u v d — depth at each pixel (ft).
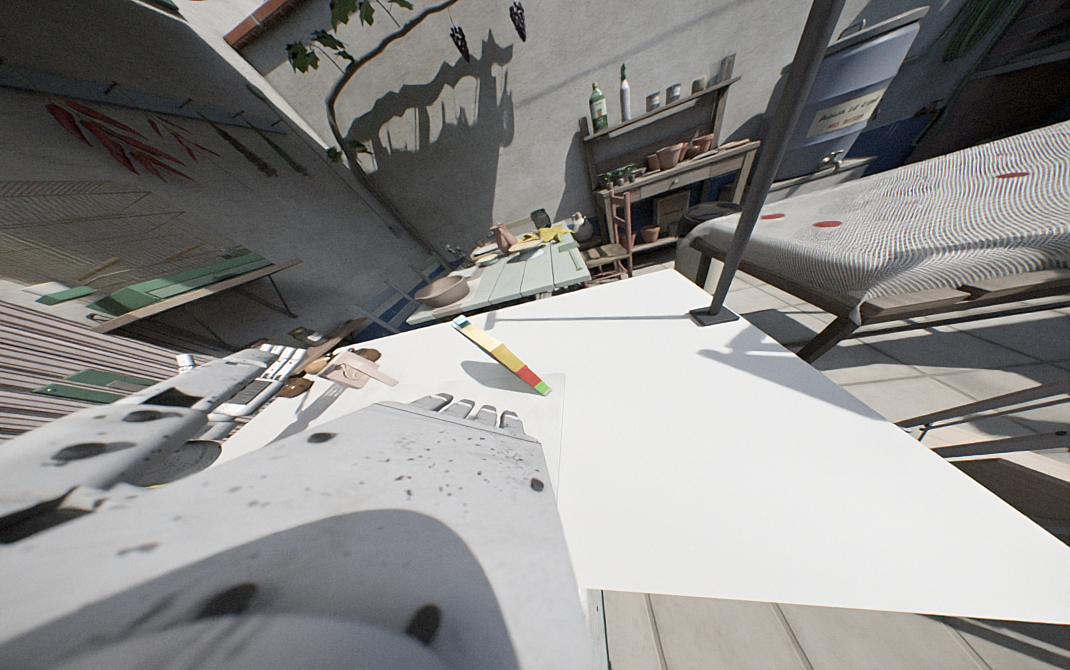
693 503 0.707
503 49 3.908
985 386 2.266
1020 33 3.720
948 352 2.599
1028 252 0.847
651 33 3.811
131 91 2.597
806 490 0.657
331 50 3.867
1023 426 1.979
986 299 0.868
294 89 4.226
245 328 2.881
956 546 0.516
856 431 0.728
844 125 3.799
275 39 3.759
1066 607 0.431
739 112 4.655
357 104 4.411
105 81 2.489
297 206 3.938
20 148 1.965
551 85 4.272
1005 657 1.299
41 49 2.201
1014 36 3.773
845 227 1.228
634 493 0.772
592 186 5.571
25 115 2.029
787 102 0.579
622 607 1.846
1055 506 1.200
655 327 1.411
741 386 0.955
